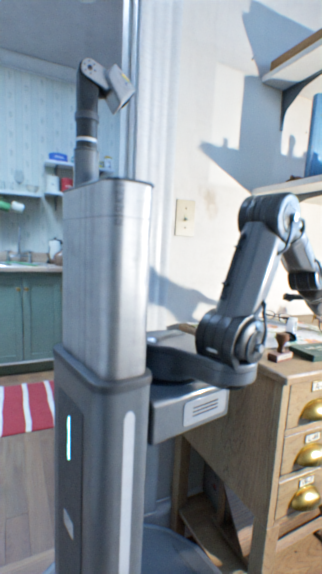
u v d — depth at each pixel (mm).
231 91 976
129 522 502
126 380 462
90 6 2050
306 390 666
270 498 674
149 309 960
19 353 2501
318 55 862
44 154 2862
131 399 466
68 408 534
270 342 825
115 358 455
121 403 456
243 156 1034
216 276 1066
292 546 955
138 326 469
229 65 959
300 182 889
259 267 521
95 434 459
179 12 848
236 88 982
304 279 693
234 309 514
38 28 2285
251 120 1025
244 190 1058
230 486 797
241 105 1000
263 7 977
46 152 2866
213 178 999
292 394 649
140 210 440
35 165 2845
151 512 1086
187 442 1039
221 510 982
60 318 2596
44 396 2195
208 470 1122
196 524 1016
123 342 457
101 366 460
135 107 859
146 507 1079
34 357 2557
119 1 1996
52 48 2513
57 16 2154
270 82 1011
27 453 1606
